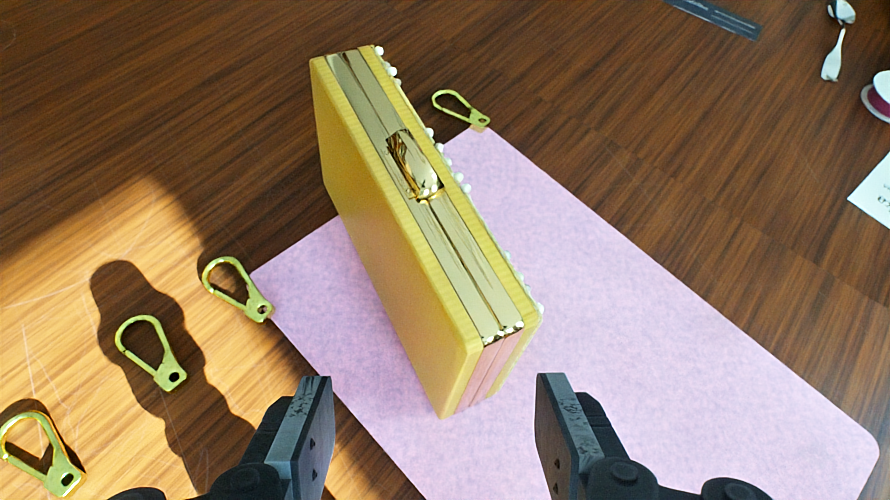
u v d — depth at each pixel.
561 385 0.135
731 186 0.486
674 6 0.623
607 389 0.372
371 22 0.555
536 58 0.551
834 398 0.389
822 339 0.413
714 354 0.394
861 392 0.393
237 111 0.474
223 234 0.409
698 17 0.616
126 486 0.315
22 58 0.481
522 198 0.451
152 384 0.347
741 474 0.351
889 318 0.429
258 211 0.423
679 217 0.461
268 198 0.430
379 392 0.355
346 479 0.329
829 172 0.507
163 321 0.369
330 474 0.330
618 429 0.358
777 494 0.347
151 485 0.317
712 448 0.358
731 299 0.424
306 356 0.363
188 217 0.414
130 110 0.463
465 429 0.348
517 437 0.349
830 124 0.543
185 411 0.340
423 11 0.572
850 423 0.376
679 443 0.357
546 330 0.390
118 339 0.354
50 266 0.382
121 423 0.333
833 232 0.470
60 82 0.471
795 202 0.483
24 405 0.333
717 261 0.441
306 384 0.137
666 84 0.550
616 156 0.491
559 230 0.438
